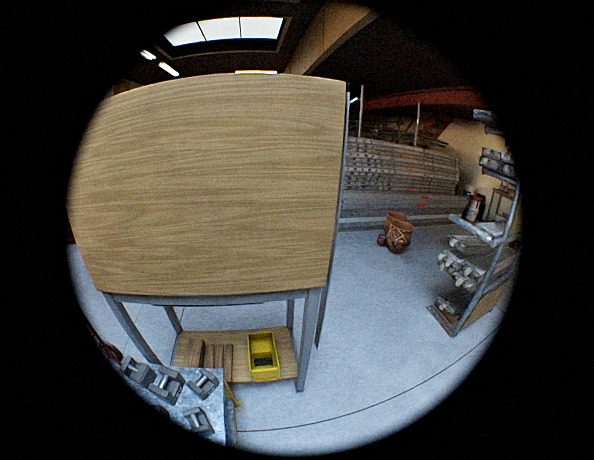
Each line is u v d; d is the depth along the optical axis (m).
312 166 0.437
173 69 3.666
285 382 1.007
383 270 2.069
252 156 0.403
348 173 2.869
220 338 1.066
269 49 3.513
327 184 0.460
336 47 1.823
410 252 2.409
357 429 0.704
